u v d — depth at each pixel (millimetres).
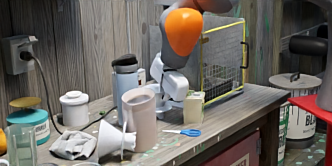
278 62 3314
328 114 1769
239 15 2910
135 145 1520
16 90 1773
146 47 2296
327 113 1779
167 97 1762
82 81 2018
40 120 1598
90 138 1571
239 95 2059
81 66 2000
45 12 1816
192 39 1610
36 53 1815
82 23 1966
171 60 1652
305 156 2799
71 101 1740
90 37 2012
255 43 3121
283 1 3221
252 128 1979
